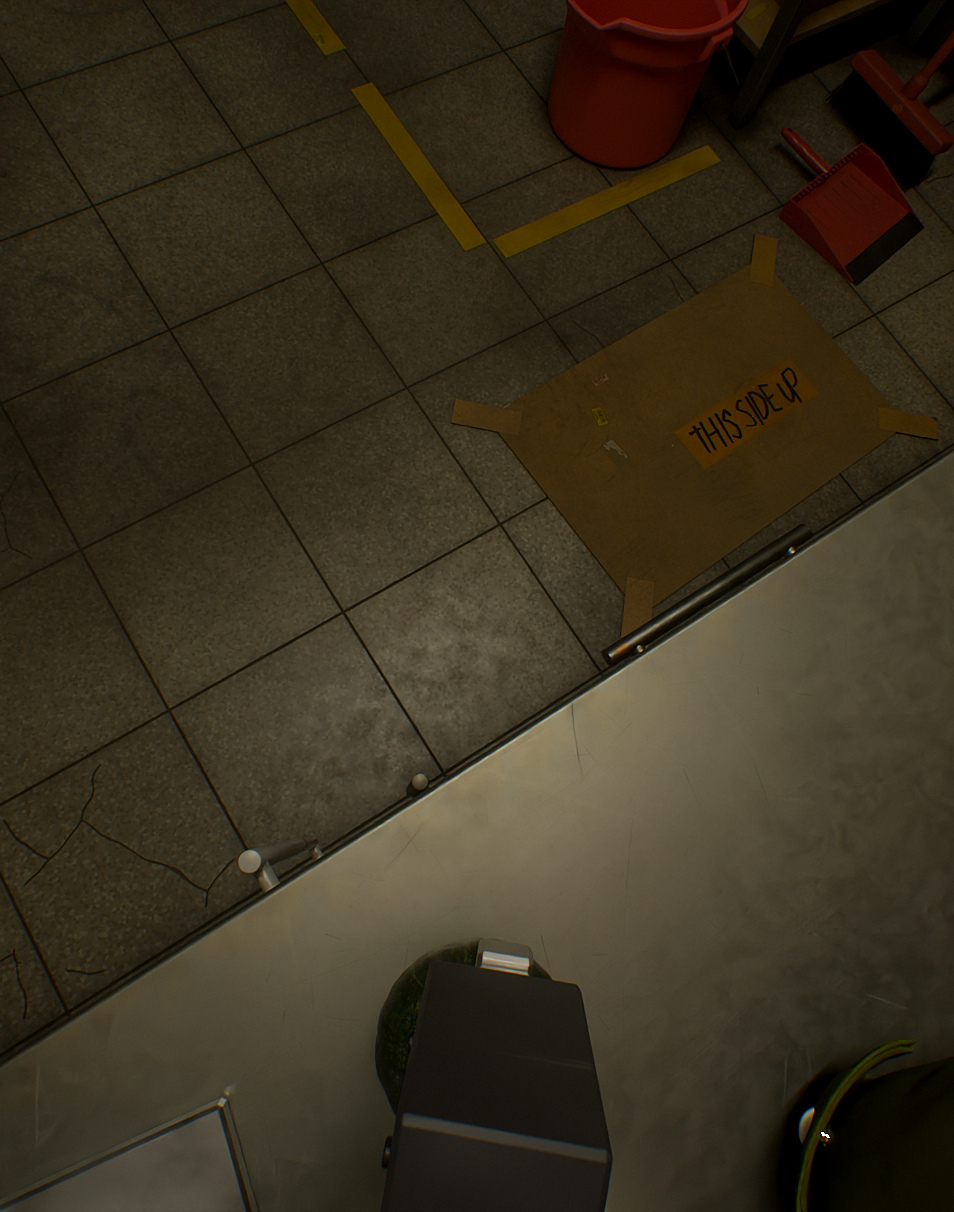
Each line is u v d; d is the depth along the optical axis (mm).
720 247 1510
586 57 1351
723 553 1317
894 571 386
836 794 350
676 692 355
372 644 1207
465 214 1460
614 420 1366
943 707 368
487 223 1461
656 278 1470
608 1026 311
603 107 1407
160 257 1359
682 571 1299
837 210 1568
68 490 1220
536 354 1390
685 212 1525
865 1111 267
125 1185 269
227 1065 292
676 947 323
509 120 1540
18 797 1085
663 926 325
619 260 1472
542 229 1470
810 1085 314
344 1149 289
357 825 1128
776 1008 321
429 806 328
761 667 363
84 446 1243
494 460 1321
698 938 325
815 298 1502
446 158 1494
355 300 1379
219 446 1270
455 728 1185
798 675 364
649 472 1345
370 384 1335
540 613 1253
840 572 382
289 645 1191
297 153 1457
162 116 1445
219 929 305
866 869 342
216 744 1137
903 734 362
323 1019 300
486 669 1216
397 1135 152
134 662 1157
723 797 344
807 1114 287
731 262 1502
